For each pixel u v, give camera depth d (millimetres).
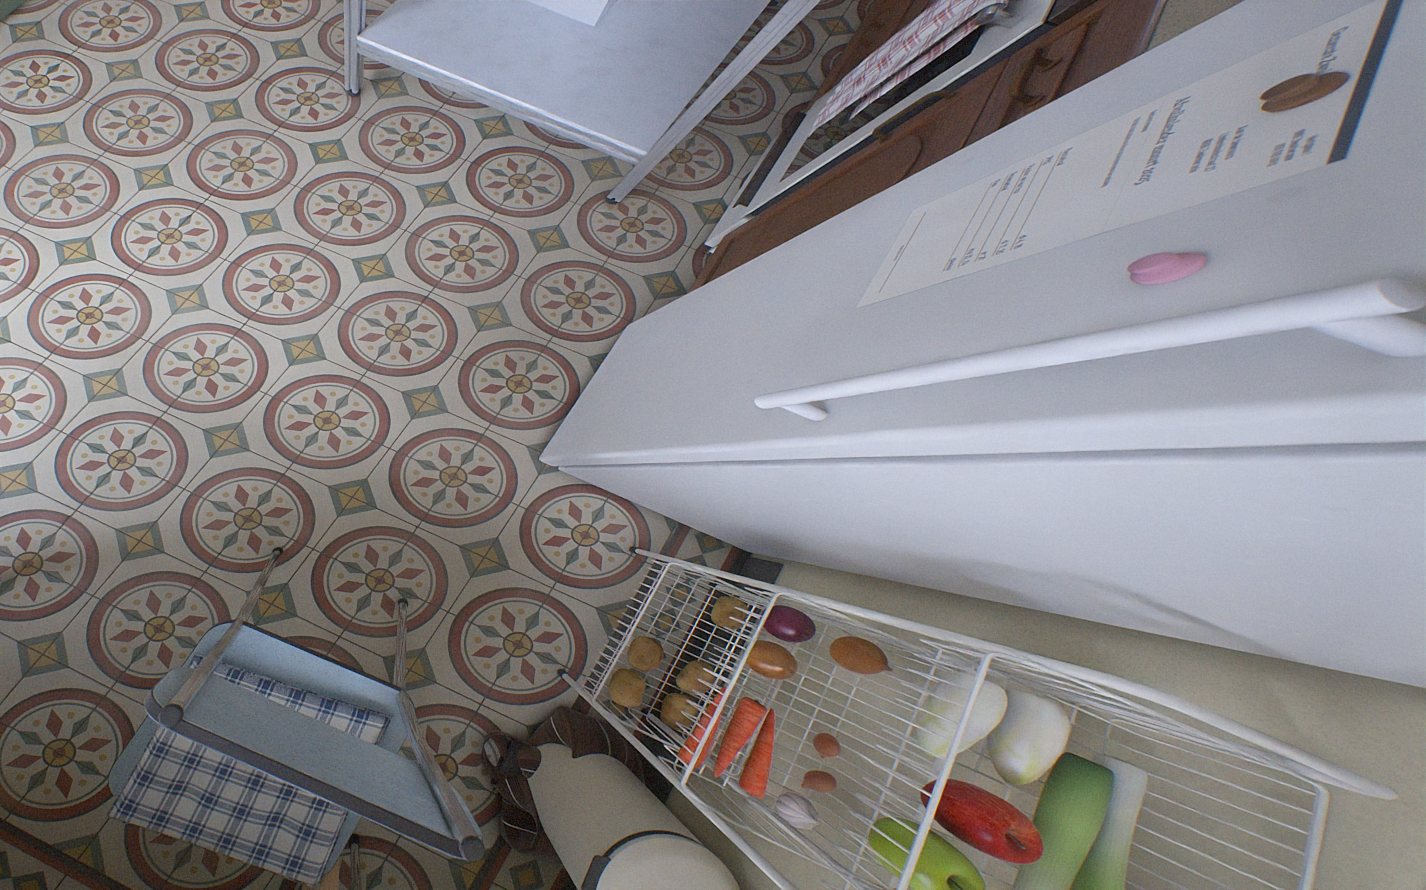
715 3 1438
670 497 1025
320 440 1306
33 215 1451
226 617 1188
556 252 1473
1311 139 318
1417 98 288
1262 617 459
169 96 1575
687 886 760
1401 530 293
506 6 1410
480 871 1074
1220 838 510
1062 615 714
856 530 718
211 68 1609
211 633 769
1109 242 386
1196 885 505
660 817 854
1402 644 404
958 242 520
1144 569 468
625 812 863
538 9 1411
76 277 1404
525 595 1222
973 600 814
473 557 1241
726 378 738
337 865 798
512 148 1565
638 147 1298
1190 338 266
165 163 1511
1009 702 560
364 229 1473
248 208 1479
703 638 1209
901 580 871
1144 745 585
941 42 871
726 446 634
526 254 1468
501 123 1589
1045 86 661
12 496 1245
